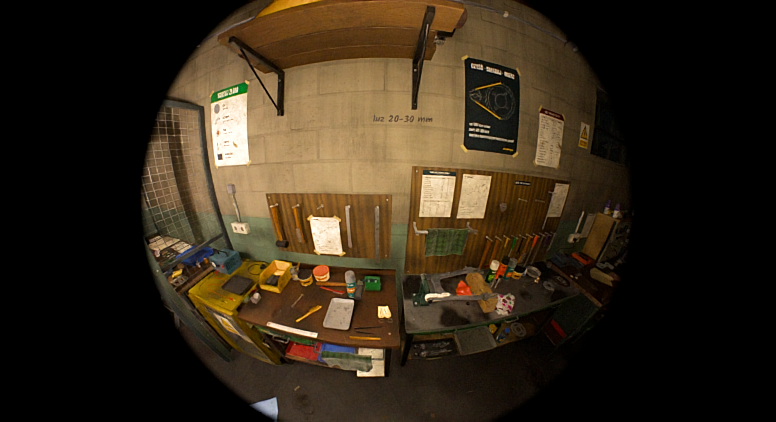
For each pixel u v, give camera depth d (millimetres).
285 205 958
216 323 691
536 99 727
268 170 900
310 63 670
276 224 946
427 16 351
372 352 1008
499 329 1099
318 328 671
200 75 638
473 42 643
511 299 799
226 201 972
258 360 861
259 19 307
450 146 858
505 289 910
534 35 571
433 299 777
